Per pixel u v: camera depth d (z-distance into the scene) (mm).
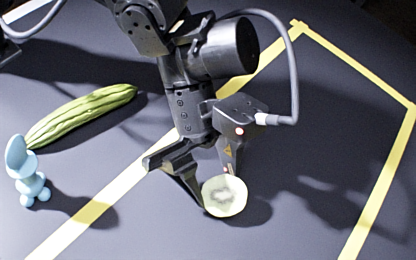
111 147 498
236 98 381
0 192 422
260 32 719
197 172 506
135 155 499
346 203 528
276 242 469
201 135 408
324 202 521
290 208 504
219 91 601
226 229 466
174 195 478
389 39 835
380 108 672
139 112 542
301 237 481
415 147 634
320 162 562
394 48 816
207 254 441
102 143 498
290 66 326
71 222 425
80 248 410
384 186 563
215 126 376
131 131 520
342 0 887
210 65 367
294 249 468
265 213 491
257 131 368
